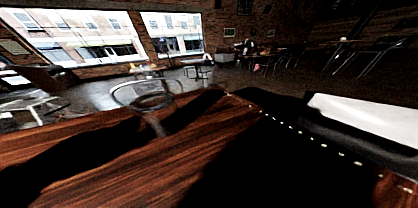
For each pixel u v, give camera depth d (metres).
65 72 3.708
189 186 0.184
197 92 0.564
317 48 8.670
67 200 0.179
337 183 0.172
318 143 0.240
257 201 0.160
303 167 0.197
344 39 2.491
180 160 0.228
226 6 4.941
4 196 0.191
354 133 0.656
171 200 0.169
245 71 3.685
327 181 0.176
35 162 0.250
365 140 0.589
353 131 0.649
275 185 0.176
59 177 0.214
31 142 0.313
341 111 0.665
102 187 0.192
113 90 0.655
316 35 8.424
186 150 0.249
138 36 4.344
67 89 3.388
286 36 7.754
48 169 0.232
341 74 2.745
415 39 5.356
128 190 0.185
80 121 0.395
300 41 8.783
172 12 4.346
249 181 0.184
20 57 3.350
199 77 3.374
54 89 3.251
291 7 6.462
